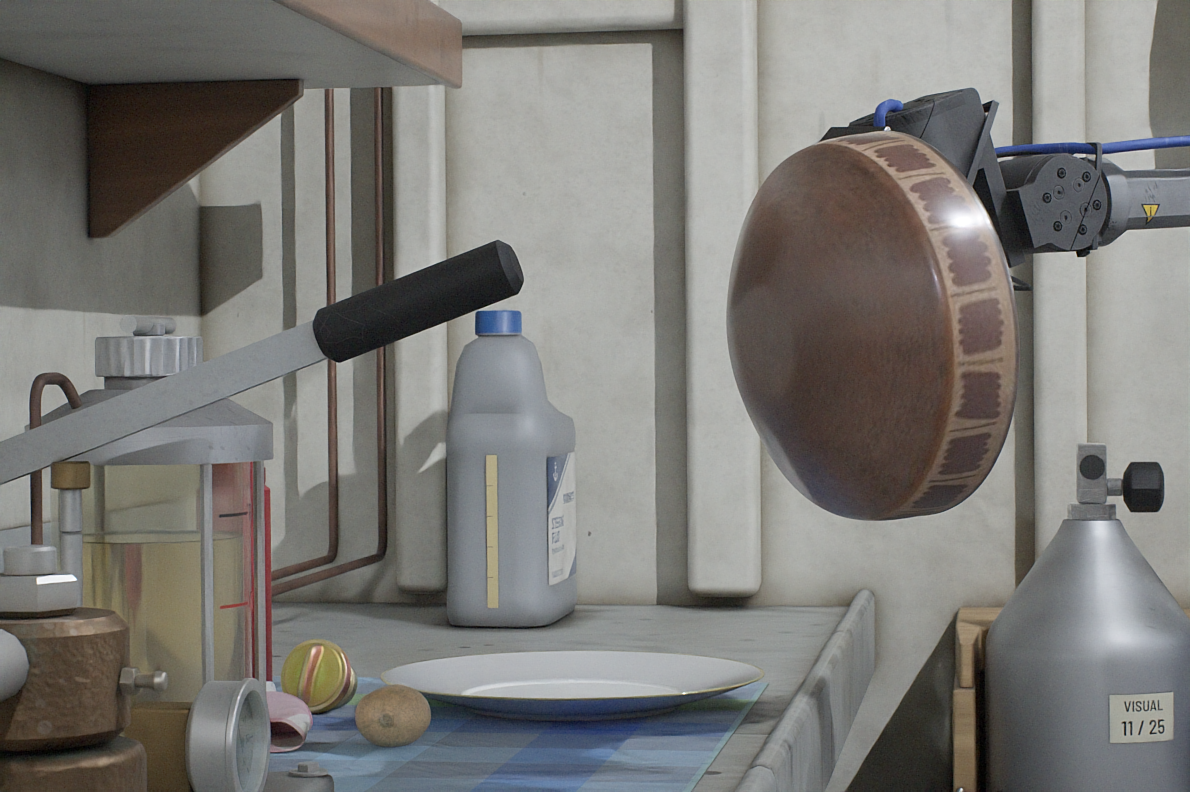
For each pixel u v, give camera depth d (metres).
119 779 0.752
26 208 2.144
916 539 2.488
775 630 2.277
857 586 2.499
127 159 2.278
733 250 2.459
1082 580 2.113
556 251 2.545
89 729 0.748
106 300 2.334
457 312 1.101
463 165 2.560
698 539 2.470
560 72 2.542
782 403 1.250
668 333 2.527
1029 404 2.467
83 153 2.278
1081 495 2.150
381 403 2.544
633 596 2.538
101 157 2.282
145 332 1.252
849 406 1.221
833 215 1.227
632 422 2.535
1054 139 2.415
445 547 2.541
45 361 2.184
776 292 1.240
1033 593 2.135
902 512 1.255
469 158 2.559
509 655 1.899
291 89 2.250
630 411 2.535
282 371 1.117
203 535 1.211
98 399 1.230
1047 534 2.422
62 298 2.225
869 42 2.488
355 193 2.580
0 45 2.001
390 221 2.574
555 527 2.340
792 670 1.982
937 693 2.487
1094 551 2.126
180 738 1.119
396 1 2.060
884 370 1.205
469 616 2.312
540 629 2.303
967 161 1.468
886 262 1.203
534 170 2.548
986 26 2.468
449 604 2.324
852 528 2.499
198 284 2.601
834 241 1.221
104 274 2.329
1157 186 1.528
